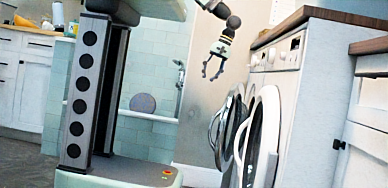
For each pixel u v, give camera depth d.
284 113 1.192
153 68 3.337
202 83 2.538
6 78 2.867
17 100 2.873
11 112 2.879
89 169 1.639
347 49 1.040
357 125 0.950
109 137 1.931
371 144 0.848
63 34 2.681
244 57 2.521
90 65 1.565
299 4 1.313
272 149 1.182
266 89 1.375
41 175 2.230
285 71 1.301
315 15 1.037
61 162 1.591
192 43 2.528
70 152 1.587
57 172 1.609
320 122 1.052
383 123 0.806
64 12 3.350
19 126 2.882
